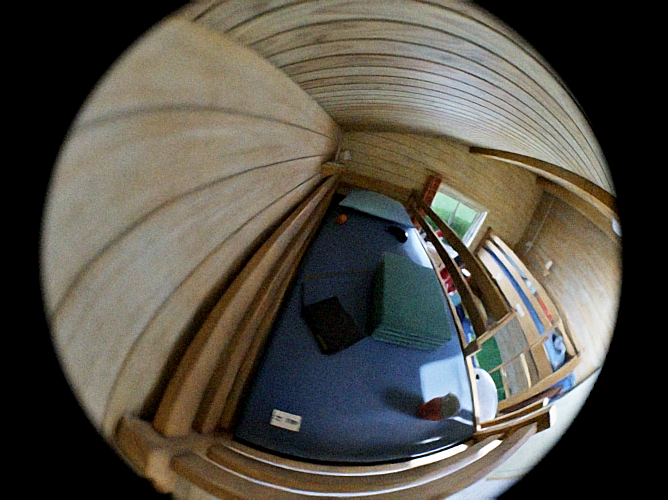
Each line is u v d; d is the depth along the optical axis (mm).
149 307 116
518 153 518
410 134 1279
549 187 693
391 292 551
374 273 798
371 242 1031
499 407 554
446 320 480
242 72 121
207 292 245
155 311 126
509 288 1118
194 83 71
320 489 83
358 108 563
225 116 153
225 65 87
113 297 62
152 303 122
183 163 128
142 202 90
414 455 197
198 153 144
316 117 518
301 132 450
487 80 93
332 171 959
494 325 428
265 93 200
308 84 291
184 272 181
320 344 471
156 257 126
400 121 774
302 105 365
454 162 1317
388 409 321
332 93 375
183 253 174
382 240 1080
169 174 114
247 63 114
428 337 435
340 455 207
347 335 476
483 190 1377
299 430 255
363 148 1478
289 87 255
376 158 1518
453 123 538
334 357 444
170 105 65
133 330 85
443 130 783
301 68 199
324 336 461
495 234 1587
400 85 275
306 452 207
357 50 137
